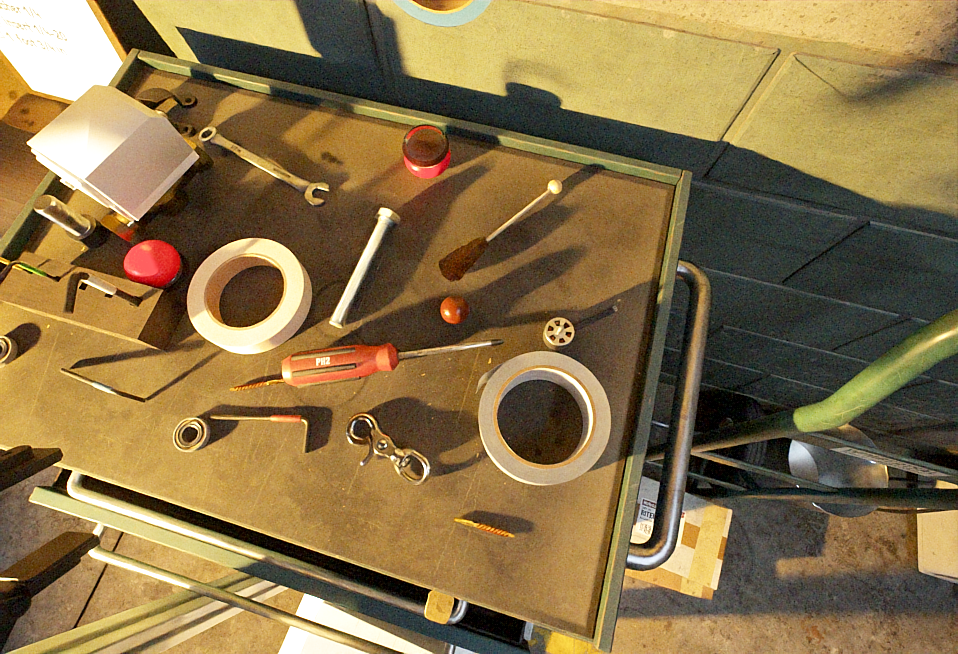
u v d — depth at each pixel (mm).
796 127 507
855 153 516
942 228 579
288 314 468
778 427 494
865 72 435
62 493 587
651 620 1246
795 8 403
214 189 546
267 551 507
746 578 1273
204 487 441
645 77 503
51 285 465
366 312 494
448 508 432
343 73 623
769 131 521
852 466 1239
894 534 1301
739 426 573
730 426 599
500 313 491
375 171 549
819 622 1238
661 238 515
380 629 1034
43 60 679
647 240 514
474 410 459
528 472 397
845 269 702
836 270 710
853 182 552
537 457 444
